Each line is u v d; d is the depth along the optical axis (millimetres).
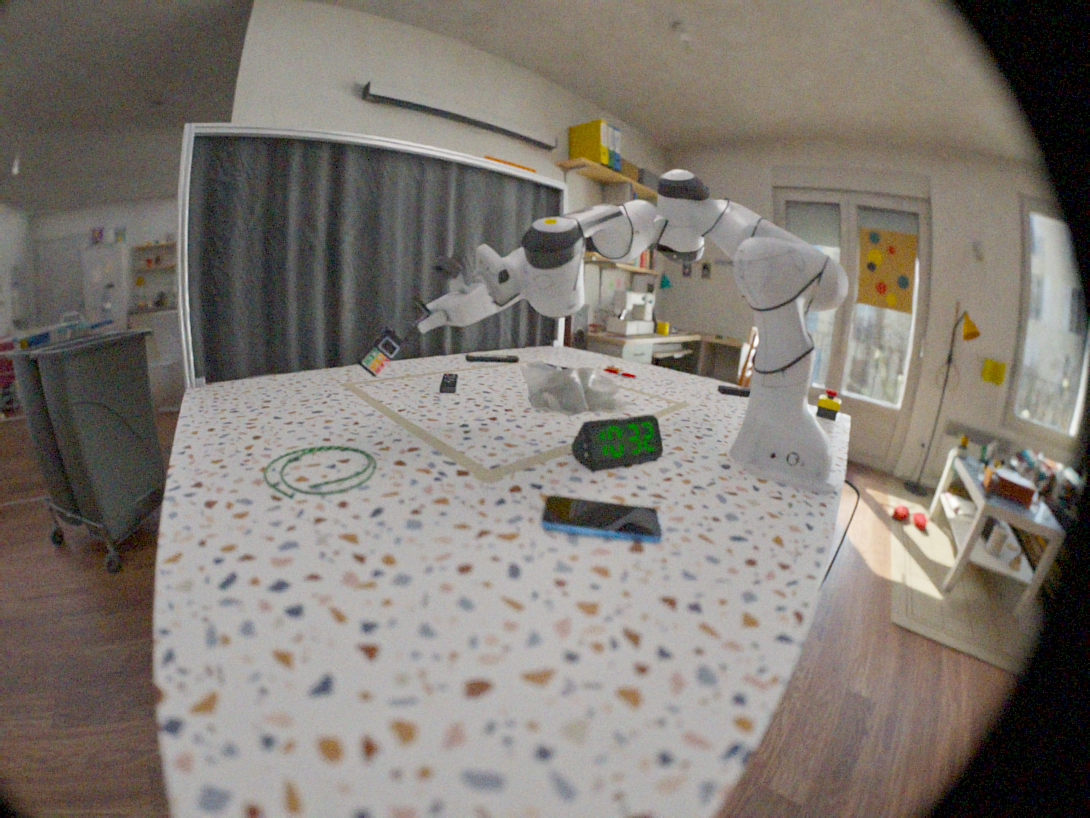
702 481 537
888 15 496
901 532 1223
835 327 2186
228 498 454
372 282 1268
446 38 1681
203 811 107
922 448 1609
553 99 2215
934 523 1189
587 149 2265
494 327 1627
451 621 299
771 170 2327
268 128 897
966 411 1296
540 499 502
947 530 1088
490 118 1914
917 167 1296
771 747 551
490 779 163
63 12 562
